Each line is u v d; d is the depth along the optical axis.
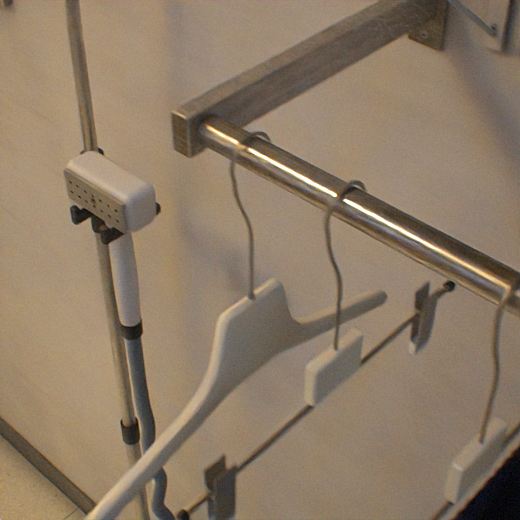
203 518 1.897
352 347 0.745
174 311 1.553
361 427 1.332
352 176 1.090
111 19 1.275
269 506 1.660
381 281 1.146
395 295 1.140
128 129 1.380
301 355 1.350
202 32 1.153
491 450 0.677
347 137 1.064
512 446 1.123
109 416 1.983
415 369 1.182
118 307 1.327
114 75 1.337
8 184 1.773
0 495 2.448
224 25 1.118
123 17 1.253
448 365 1.134
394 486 1.346
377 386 1.257
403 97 0.976
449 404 1.168
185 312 1.529
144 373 1.420
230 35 1.119
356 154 1.068
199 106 0.705
